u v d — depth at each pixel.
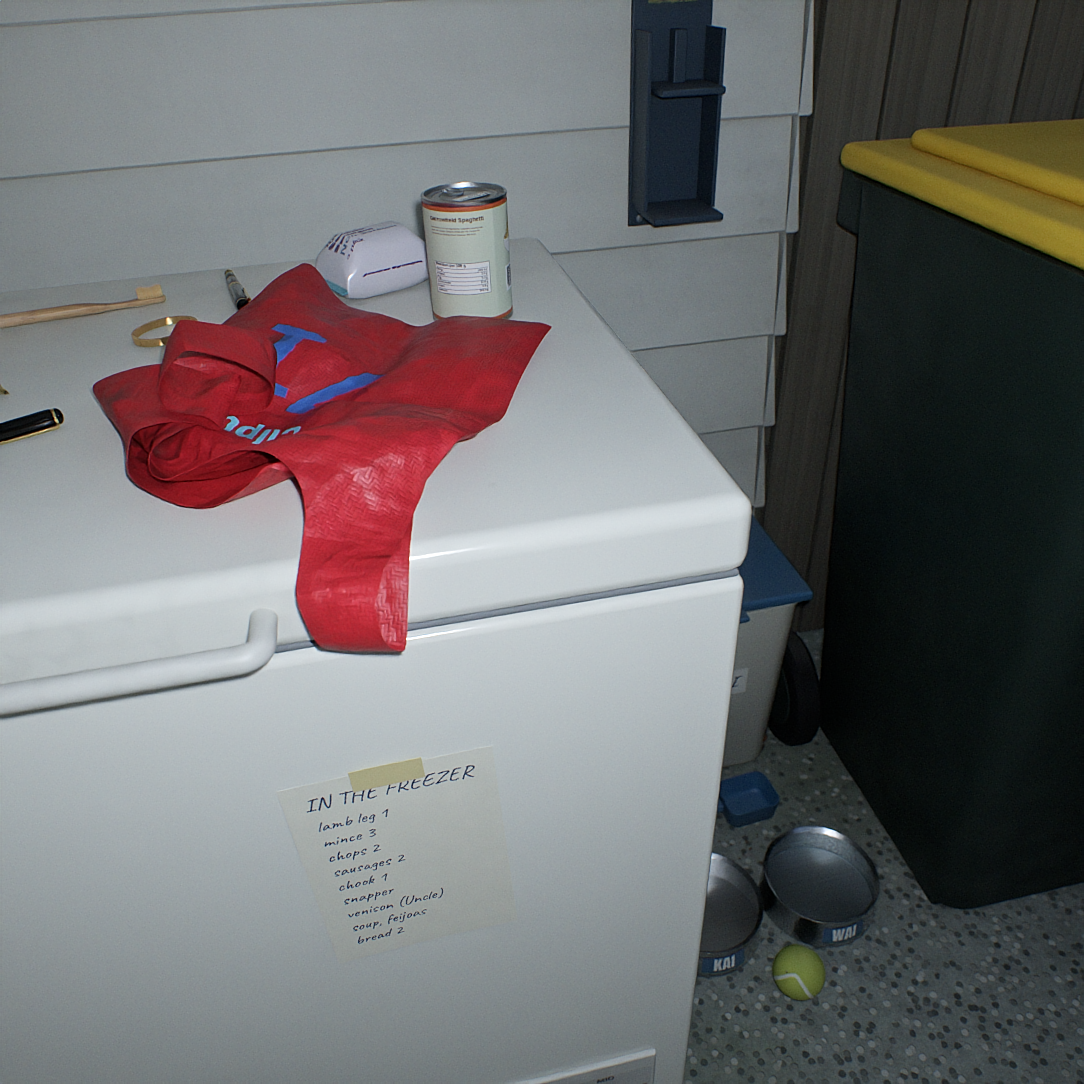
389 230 0.861
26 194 1.018
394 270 0.860
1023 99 1.202
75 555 0.523
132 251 1.068
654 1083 0.969
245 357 0.614
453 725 0.603
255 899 0.656
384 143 1.060
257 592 0.507
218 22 0.970
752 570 1.297
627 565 0.555
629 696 0.625
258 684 0.547
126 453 0.583
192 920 0.653
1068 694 0.933
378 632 0.481
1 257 1.040
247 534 0.536
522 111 1.077
